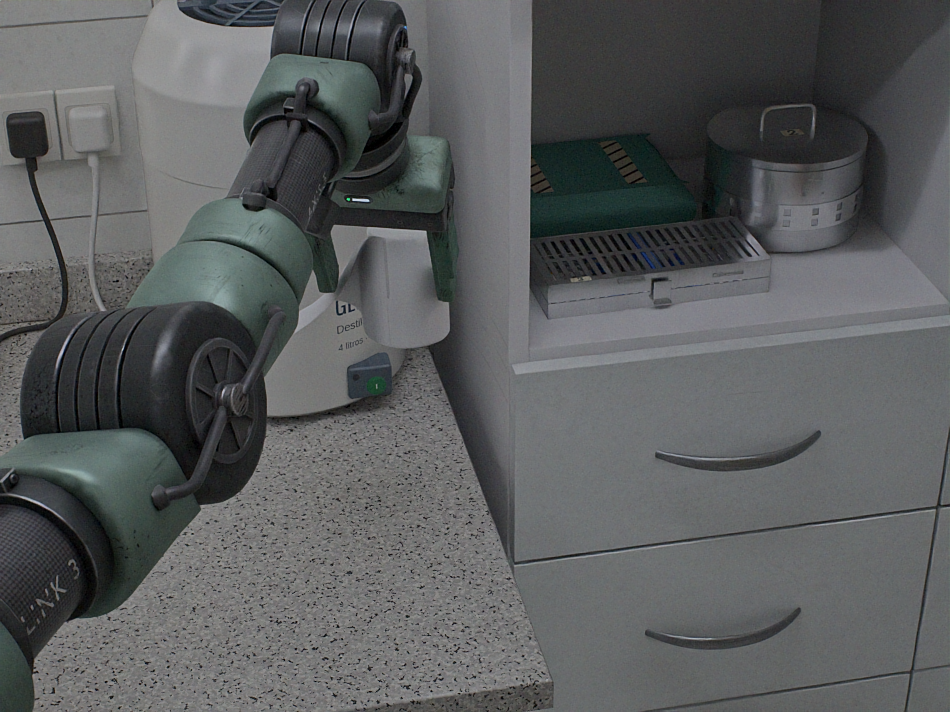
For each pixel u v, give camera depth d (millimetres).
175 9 1469
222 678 1283
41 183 1699
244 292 880
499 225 1453
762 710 1719
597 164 1707
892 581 1669
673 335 1501
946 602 1698
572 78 1744
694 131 1801
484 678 1282
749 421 1539
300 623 1337
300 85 980
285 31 1040
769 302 1546
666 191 1672
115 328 826
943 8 1494
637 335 1497
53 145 1673
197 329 823
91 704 1259
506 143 1389
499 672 1287
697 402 1517
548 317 1521
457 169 1619
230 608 1354
